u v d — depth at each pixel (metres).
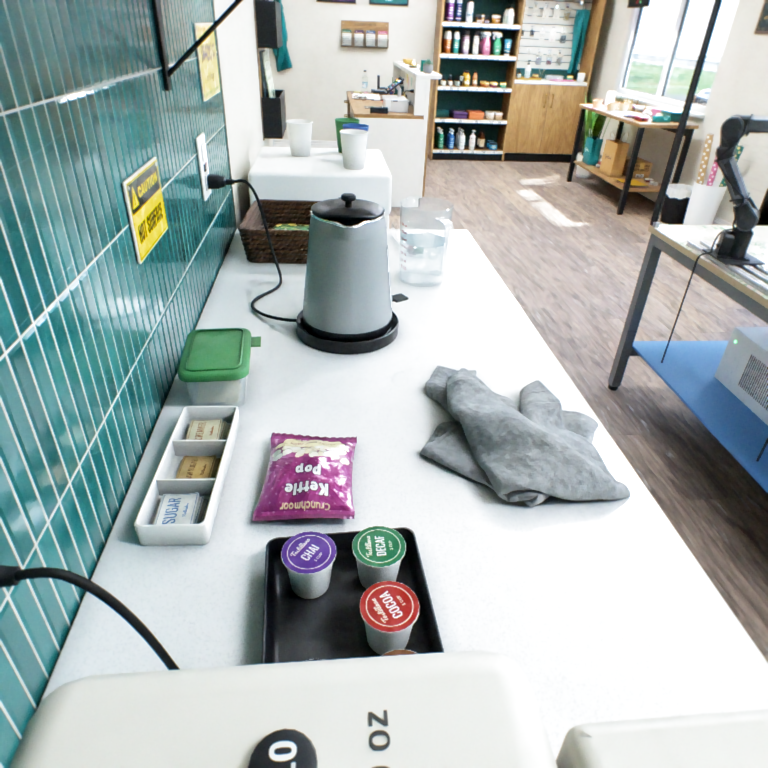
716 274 1.858
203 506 0.633
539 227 4.721
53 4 0.504
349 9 6.318
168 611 0.527
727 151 1.722
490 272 1.291
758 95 4.242
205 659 0.489
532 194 5.663
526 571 0.581
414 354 0.956
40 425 0.468
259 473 0.692
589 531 0.631
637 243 4.457
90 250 0.574
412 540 0.579
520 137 6.875
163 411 0.792
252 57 1.912
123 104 0.675
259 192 1.504
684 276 3.881
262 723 0.150
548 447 0.672
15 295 0.434
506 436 0.693
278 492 0.631
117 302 0.645
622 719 0.459
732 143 1.717
